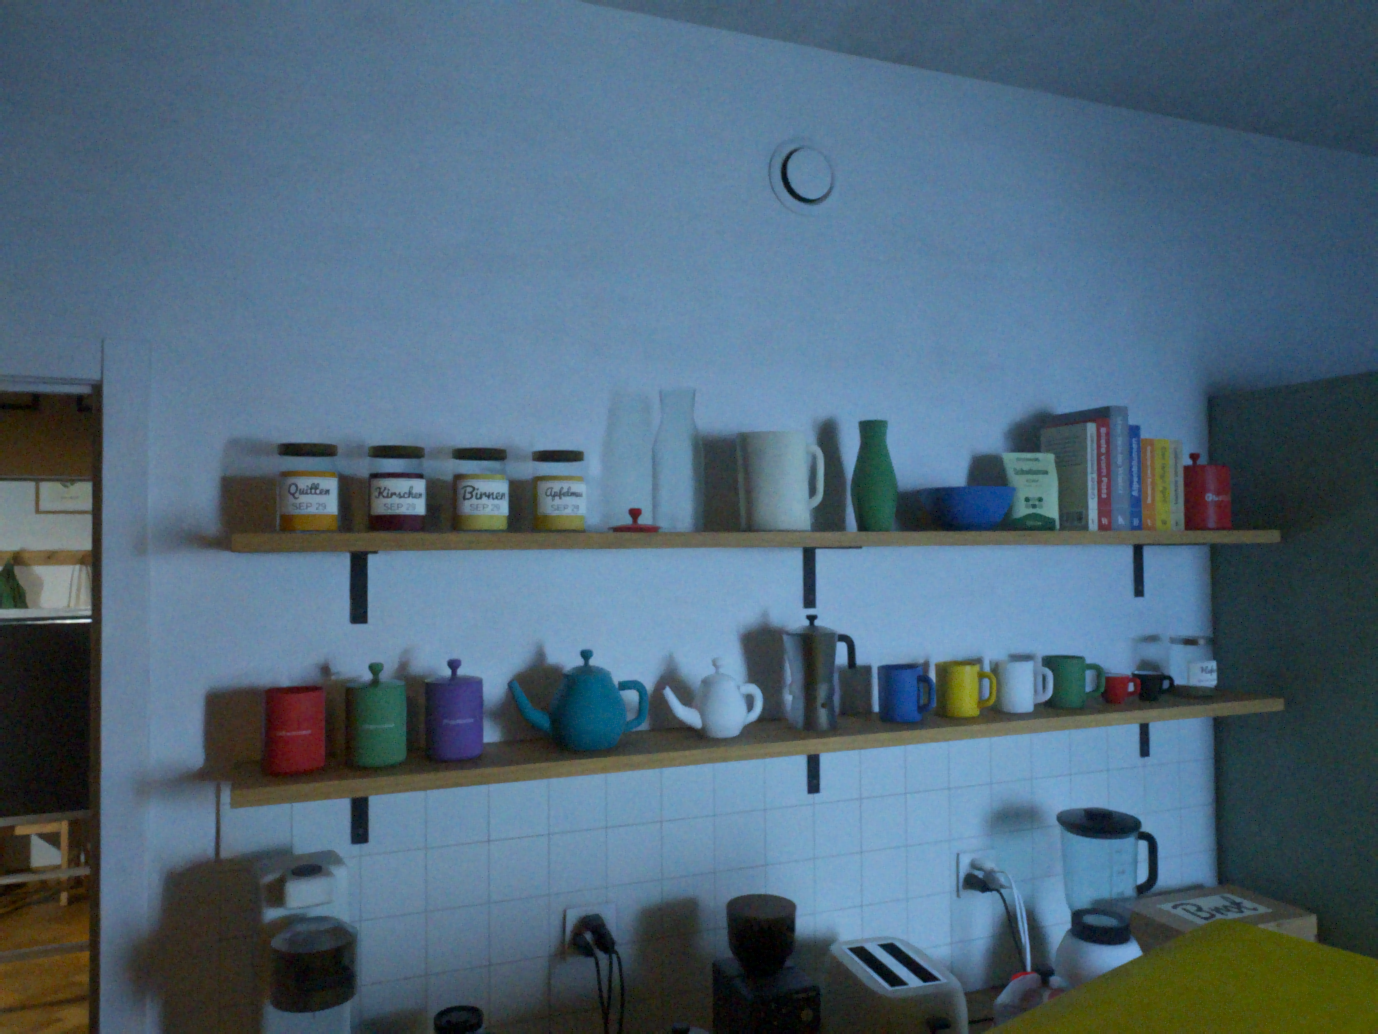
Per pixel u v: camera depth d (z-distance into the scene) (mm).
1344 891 2023
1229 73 2090
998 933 2063
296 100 1617
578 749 1615
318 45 1631
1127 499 1993
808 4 1810
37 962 4492
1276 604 2161
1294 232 2440
